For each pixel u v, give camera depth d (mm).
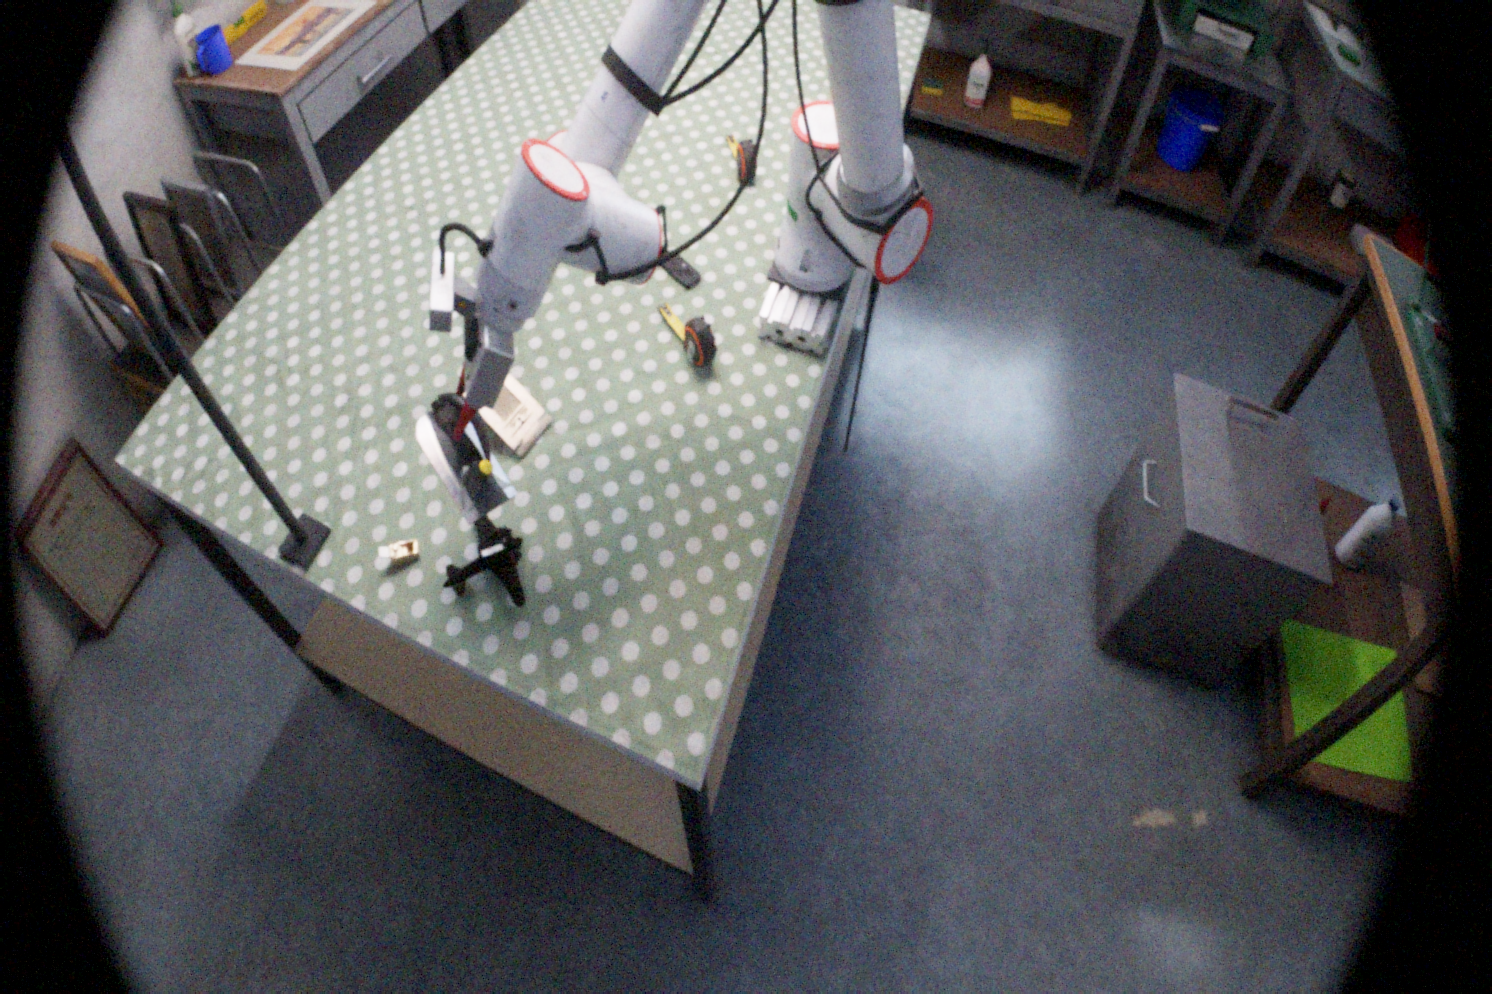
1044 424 2144
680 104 1532
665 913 1437
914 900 1450
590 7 1810
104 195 1542
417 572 911
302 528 910
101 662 1680
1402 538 1756
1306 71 2493
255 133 1751
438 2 2022
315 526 933
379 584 901
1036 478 2035
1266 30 2215
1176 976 1345
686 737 802
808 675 1715
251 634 1747
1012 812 1543
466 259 1249
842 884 1469
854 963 1387
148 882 1398
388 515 958
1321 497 1833
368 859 1472
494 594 896
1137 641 1669
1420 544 1116
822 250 1095
